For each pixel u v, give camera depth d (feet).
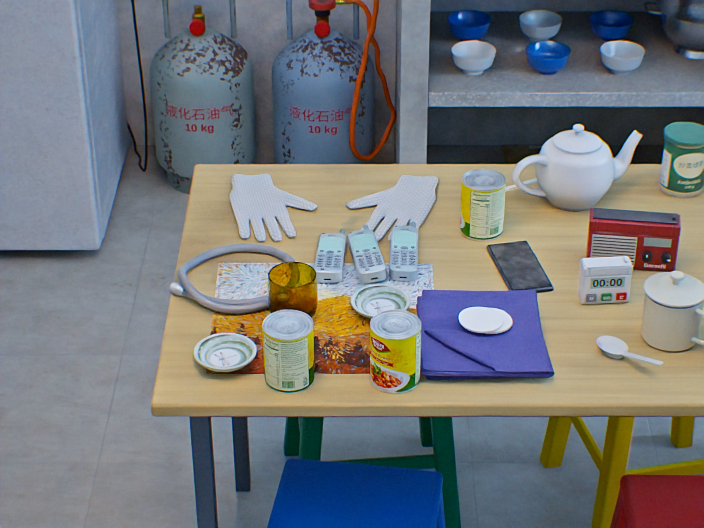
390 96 14.867
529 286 8.537
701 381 7.862
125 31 14.504
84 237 13.182
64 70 12.357
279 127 14.054
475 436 11.370
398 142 13.550
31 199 12.983
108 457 11.166
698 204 9.346
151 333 12.464
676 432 11.183
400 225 9.071
